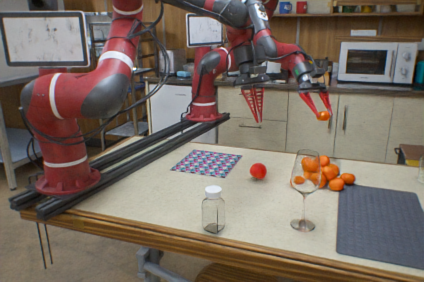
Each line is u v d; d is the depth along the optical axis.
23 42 1.067
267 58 1.466
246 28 1.113
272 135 2.590
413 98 2.212
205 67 1.835
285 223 1.053
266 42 1.465
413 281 0.821
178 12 3.148
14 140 3.415
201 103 1.940
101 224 1.080
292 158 1.540
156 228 1.035
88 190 1.209
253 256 0.930
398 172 1.392
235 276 1.276
